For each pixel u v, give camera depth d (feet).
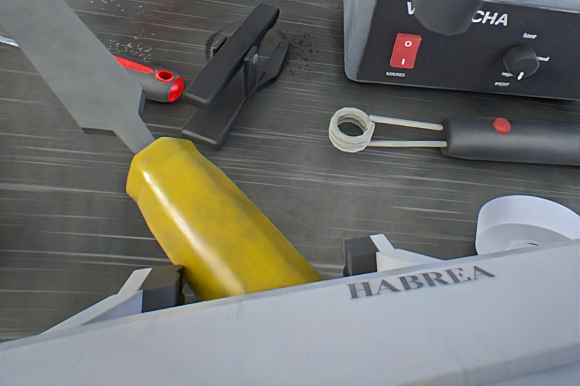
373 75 1.229
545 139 1.132
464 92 1.370
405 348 0.234
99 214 0.873
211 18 1.417
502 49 1.194
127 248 0.834
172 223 0.430
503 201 0.870
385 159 1.111
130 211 0.888
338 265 0.882
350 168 1.070
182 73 1.207
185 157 0.480
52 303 0.750
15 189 0.883
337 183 1.030
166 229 0.436
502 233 0.846
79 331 0.269
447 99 1.330
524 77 1.274
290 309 0.276
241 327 0.260
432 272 0.314
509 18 1.124
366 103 1.253
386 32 1.129
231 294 0.387
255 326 0.260
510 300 0.275
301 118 1.164
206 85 0.959
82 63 0.594
